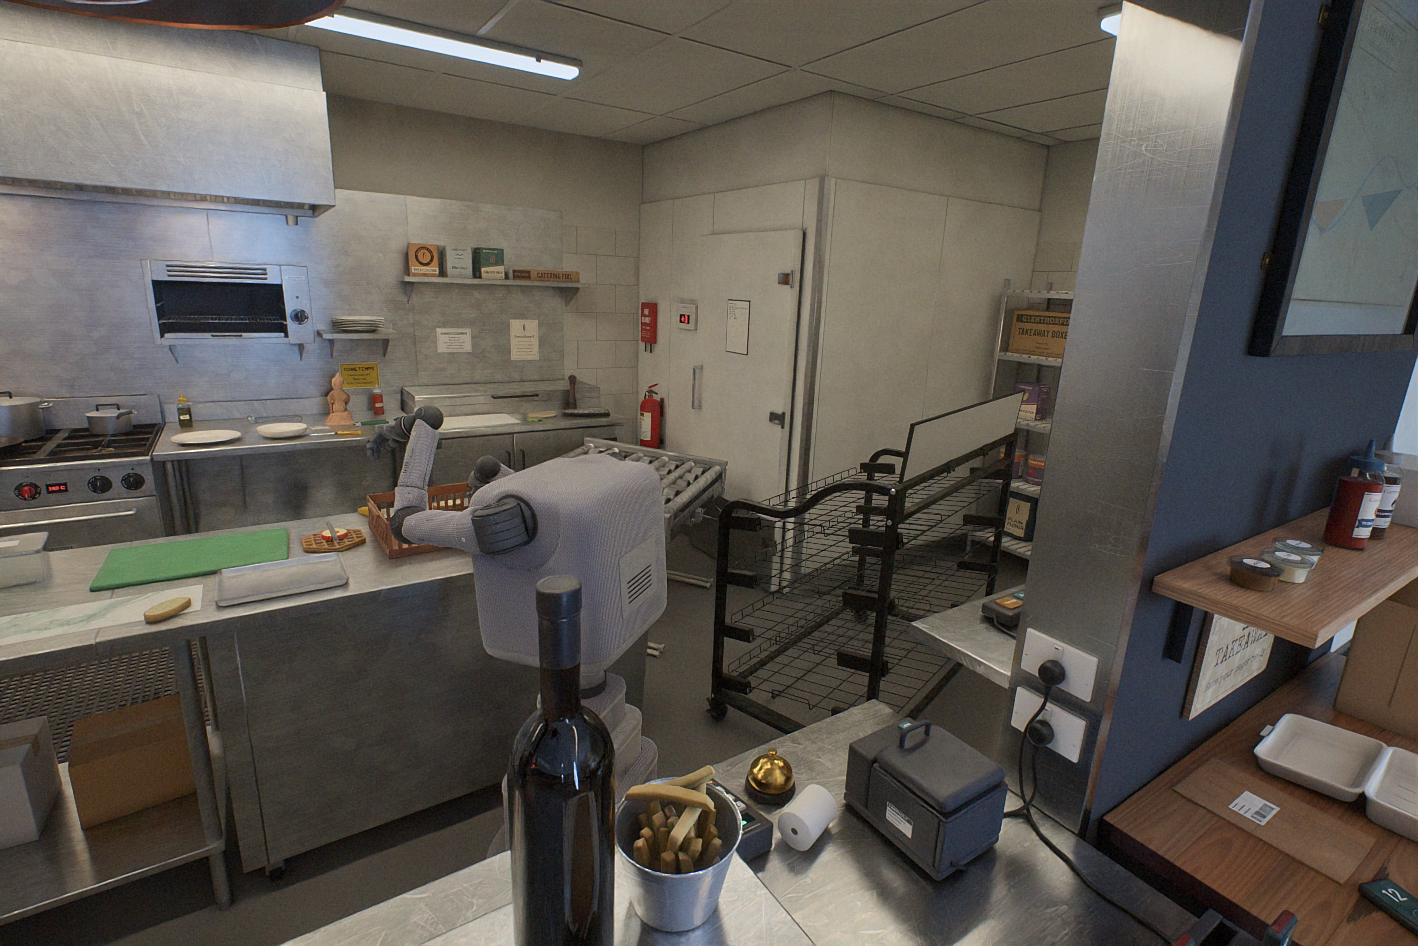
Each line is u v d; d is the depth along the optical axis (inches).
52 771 78.80
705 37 107.89
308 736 75.68
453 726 84.98
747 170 156.54
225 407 153.76
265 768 73.98
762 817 41.62
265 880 80.12
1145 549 39.58
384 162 161.12
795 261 142.03
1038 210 176.21
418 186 166.16
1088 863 41.63
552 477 65.66
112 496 122.99
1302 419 49.44
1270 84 35.18
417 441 68.13
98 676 117.85
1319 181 38.69
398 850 85.06
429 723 83.15
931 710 118.32
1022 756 46.57
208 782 72.39
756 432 158.13
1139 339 37.65
